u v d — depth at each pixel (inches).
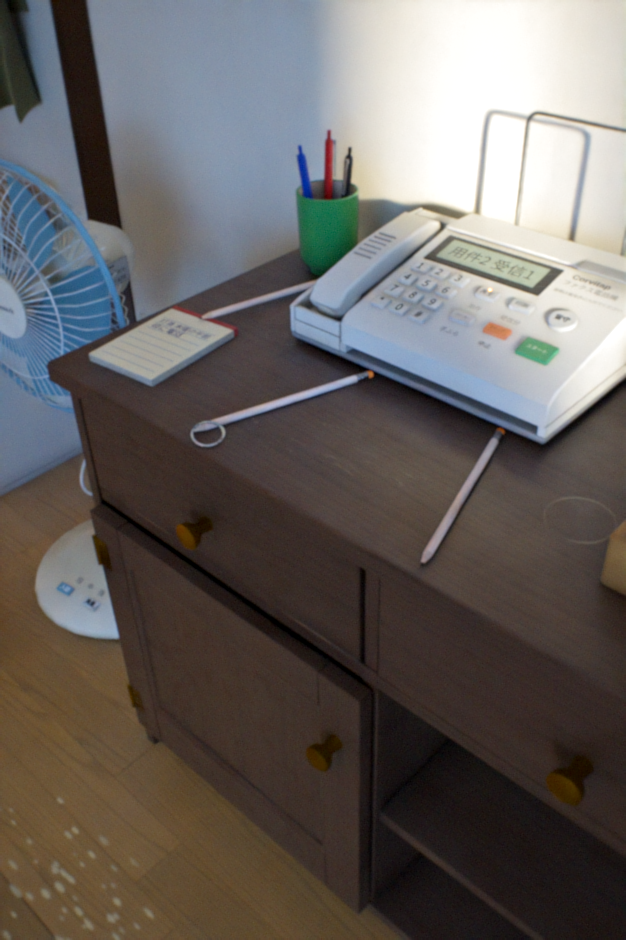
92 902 43.02
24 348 46.62
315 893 43.12
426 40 38.26
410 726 34.64
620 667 22.66
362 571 28.43
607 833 25.71
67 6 53.98
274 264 42.86
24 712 52.35
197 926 41.96
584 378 30.40
